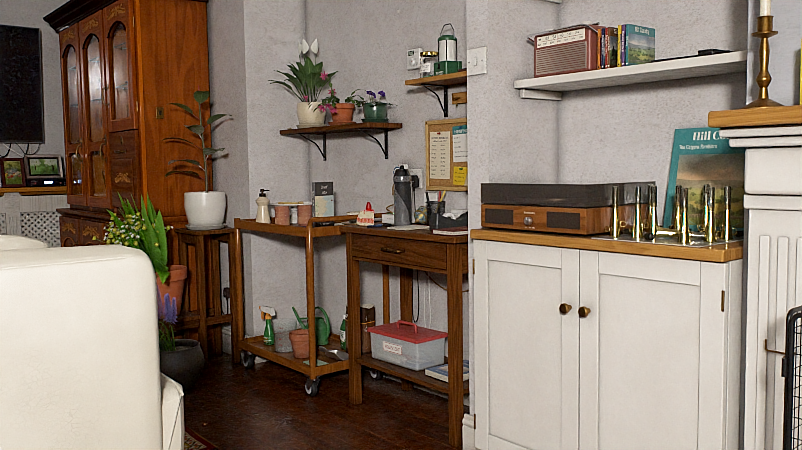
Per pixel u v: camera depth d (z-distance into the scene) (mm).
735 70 2071
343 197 3711
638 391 1948
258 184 3758
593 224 2068
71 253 1291
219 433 2793
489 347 2368
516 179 2510
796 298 1604
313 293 3128
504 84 2449
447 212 3119
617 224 2033
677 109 2277
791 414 1407
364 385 3373
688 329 1826
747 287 1694
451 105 3060
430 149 3160
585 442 2083
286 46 3822
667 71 2070
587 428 2075
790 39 1667
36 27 4920
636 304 1937
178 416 1416
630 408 1970
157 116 3788
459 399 2614
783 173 1577
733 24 2126
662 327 1881
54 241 4961
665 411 1889
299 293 3947
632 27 2158
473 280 2510
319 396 3222
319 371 3165
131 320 1320
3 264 1205
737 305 1780
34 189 4764
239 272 3638
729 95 2148
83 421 1273
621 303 1972
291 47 3841
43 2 4939
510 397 2309
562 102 2617
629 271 1938
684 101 2257
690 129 2228
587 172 2552
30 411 1216
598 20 2480
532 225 2197
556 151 2638
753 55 1734
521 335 2257
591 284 2034
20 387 1205
